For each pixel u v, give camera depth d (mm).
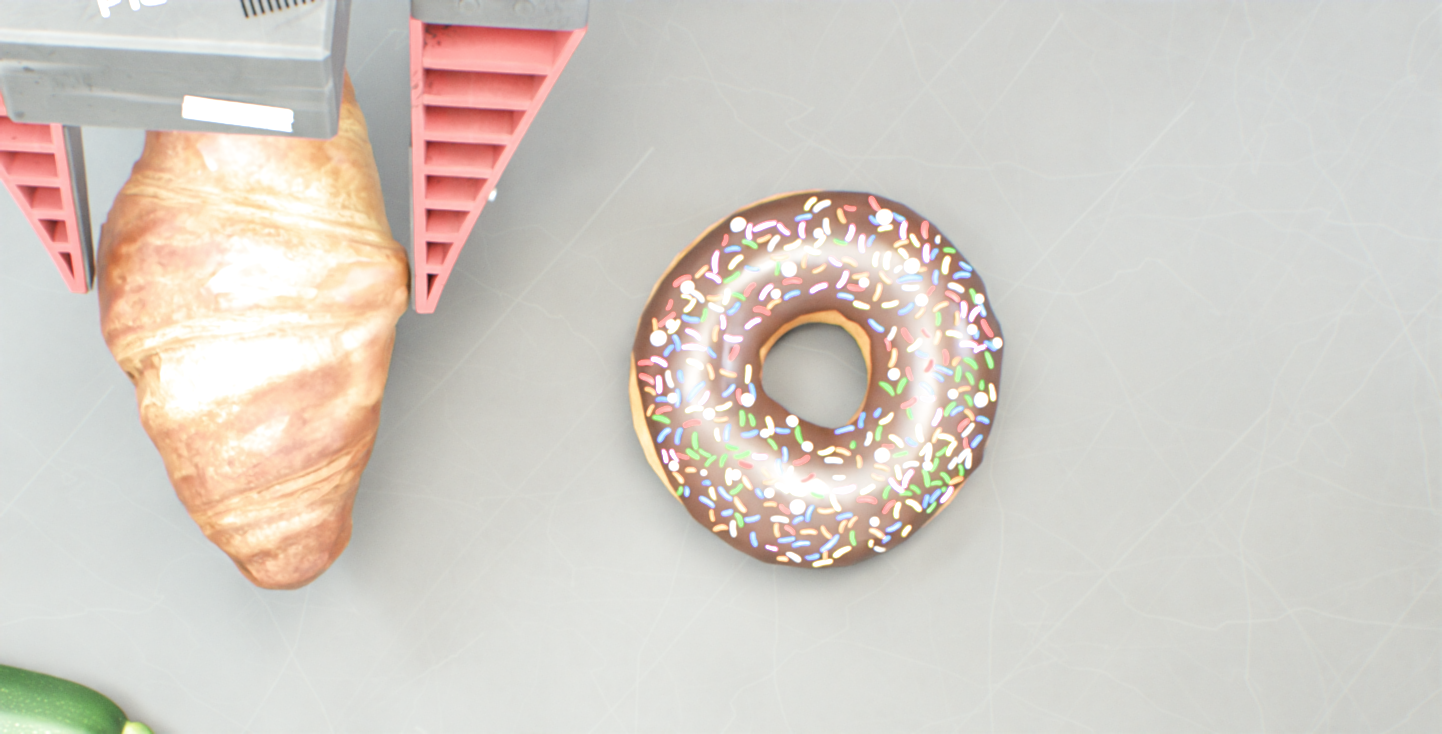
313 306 781
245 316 779
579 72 920
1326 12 920
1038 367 917
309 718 913
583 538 915
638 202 918
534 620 914
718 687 913
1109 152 919
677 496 888
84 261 792
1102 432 916
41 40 618
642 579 914
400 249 795
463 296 917
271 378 786
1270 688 913
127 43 618
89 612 914
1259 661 914
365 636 914
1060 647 914
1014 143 919
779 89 919
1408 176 918
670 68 920
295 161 788
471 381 916
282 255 777
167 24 619
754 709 913
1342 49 920
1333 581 914
